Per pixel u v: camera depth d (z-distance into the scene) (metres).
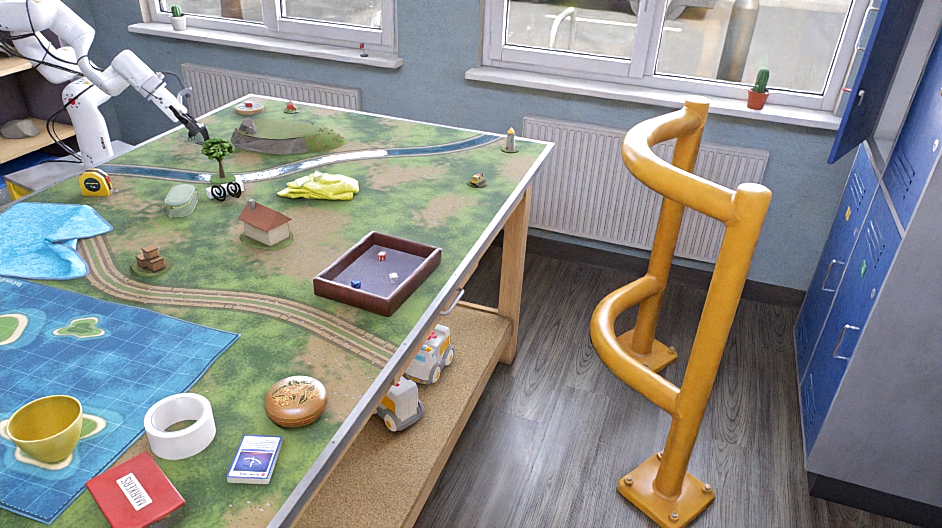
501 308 2.557
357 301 1.416
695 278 3.195
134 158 2.060
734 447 2.342
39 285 1.450
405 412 2.021
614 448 2.318
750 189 1.595
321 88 3.361
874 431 1.981
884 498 2.079
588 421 2.425
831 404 2.002
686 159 2.269
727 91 2.803
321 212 1.797
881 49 1.975
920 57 2.153
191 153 2.109
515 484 2.170
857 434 2.005
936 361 1.816
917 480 2.009
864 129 2.209
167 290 1.458
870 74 1.995
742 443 2.359
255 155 2.114
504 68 3.087
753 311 3.063
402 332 1.359
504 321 2.543
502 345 2.490
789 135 2.749
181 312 1.391
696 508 2.074
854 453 2.040
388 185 1.958
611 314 2.320
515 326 2.599
